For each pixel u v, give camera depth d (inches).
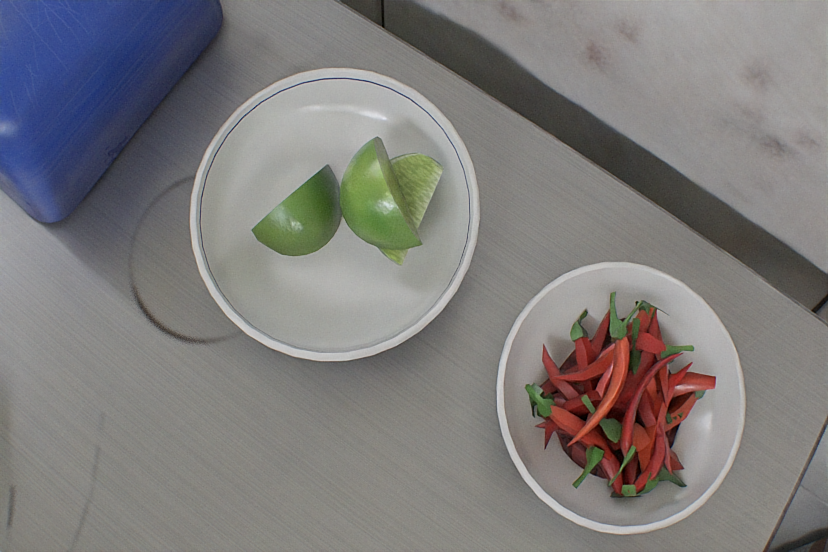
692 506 14.10
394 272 15.95
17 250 16.27
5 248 16.28
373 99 16.34
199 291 16.07
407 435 15.37
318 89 16.28
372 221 14.89
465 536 14.89
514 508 15.03
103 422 15.37
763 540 14.85
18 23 14.50
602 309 15.59
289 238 15.65
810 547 26.41
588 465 14.38
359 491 15.09
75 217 16.47
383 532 14.90
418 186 15.54
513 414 14.83
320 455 15.26
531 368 15.26
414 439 15.35
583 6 15.92
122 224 16.43
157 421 15.39
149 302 16.01
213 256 15.41
